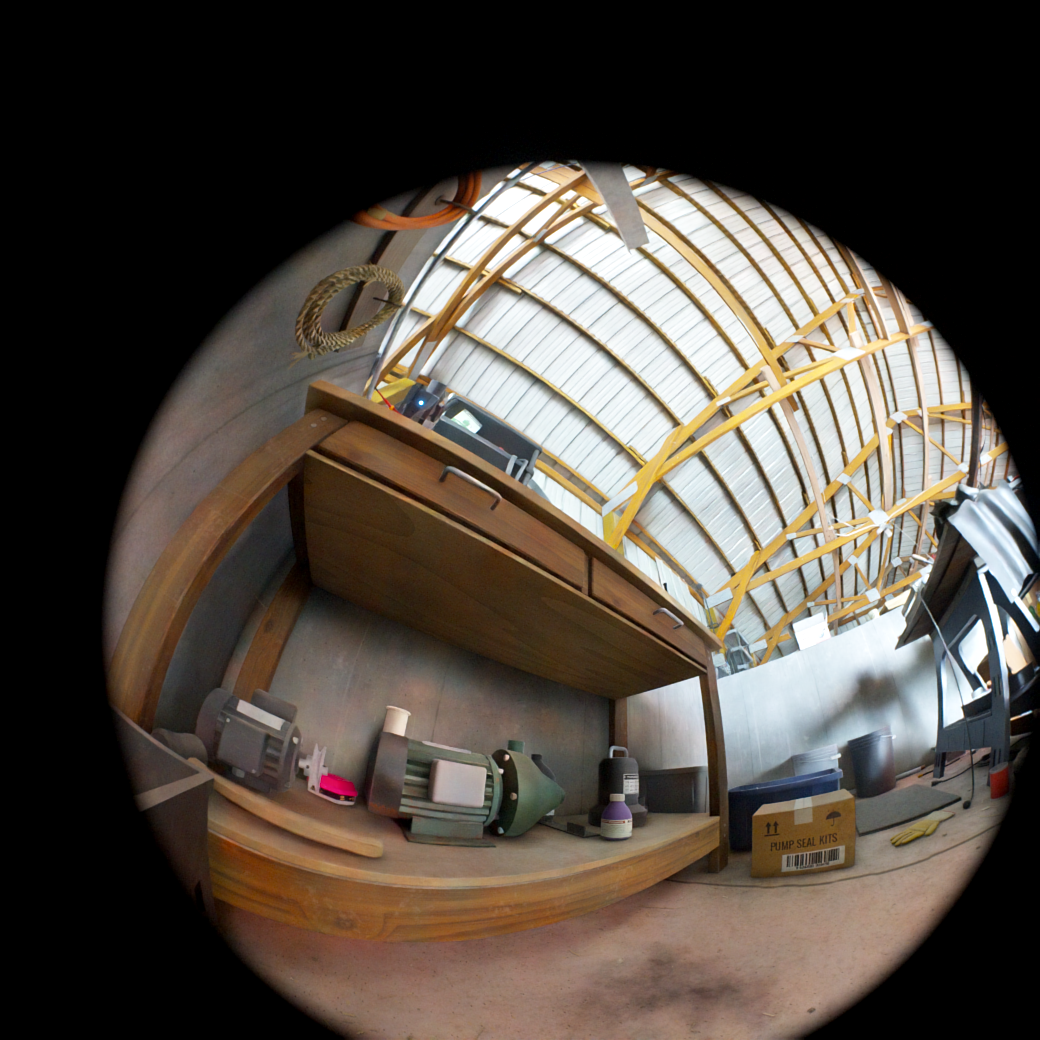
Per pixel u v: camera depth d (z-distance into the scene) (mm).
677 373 1883
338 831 182
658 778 1031
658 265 919
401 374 1499
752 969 121
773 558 3873
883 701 1022
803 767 1095
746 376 1711
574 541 598
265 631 404
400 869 193
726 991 96
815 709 1433
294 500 345
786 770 1427
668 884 533
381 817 373
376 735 600
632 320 1463
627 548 3019
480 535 438
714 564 3815
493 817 416
